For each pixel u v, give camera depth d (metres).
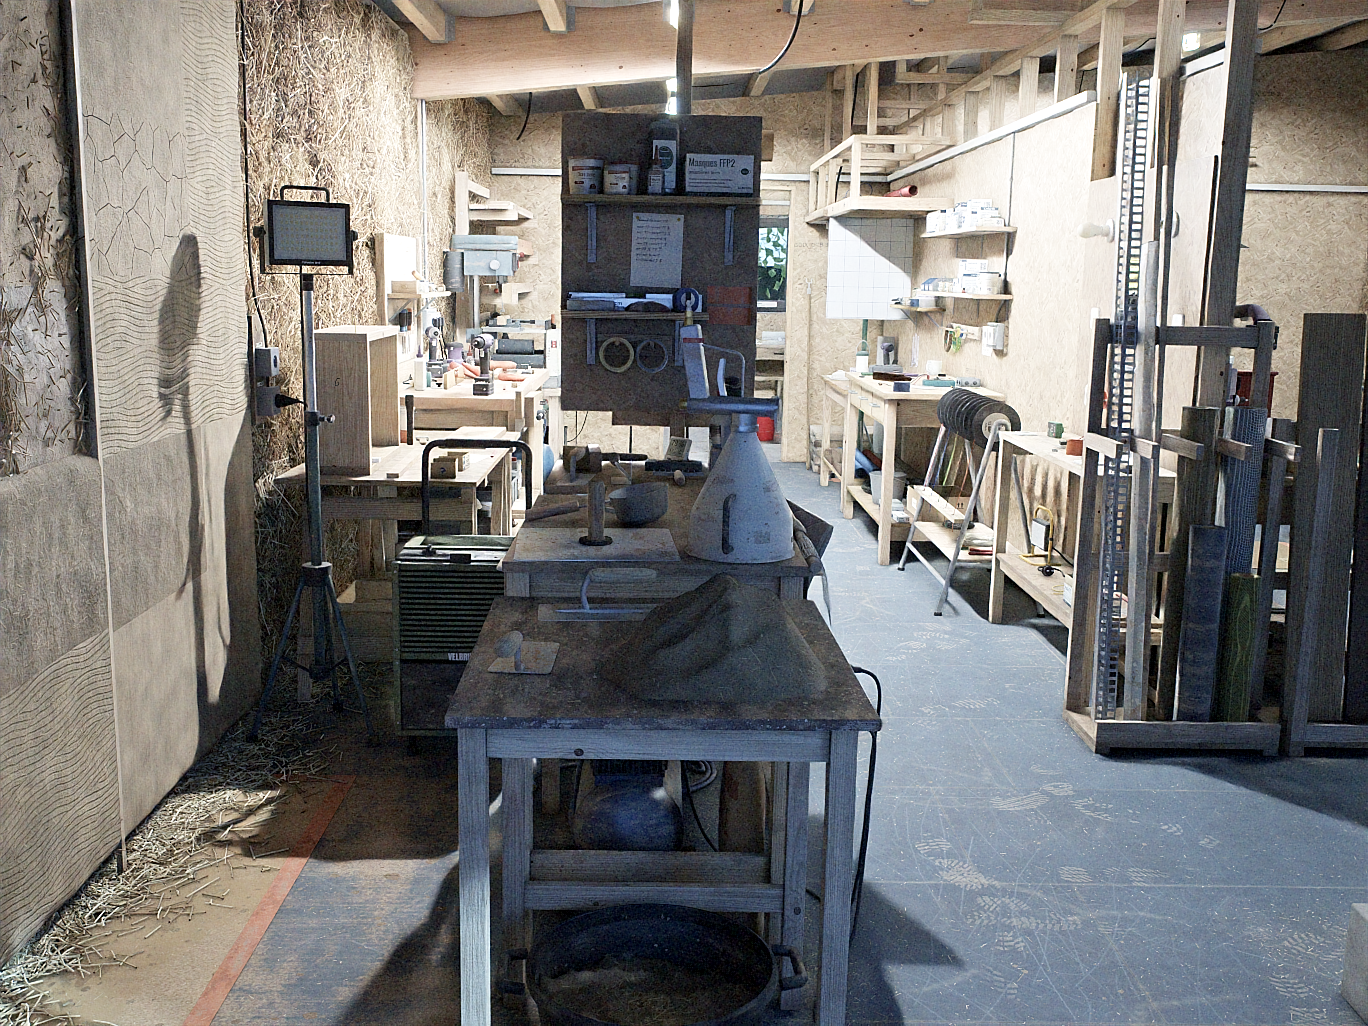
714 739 1.933
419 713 3.862
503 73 6.708
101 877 3.067
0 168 2.528
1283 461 4.188
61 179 2.786
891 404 6.487
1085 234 4.992
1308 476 4.155
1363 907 2.636
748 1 6.660
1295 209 9.938
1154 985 2.712
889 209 7.706
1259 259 10.002
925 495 6.188
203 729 3.651
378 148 5.833
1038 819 3.537
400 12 6.360
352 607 4.791
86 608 2.894
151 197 3.221
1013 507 6.319
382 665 4.793
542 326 10.027
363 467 4.298
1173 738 4.035
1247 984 2.723
